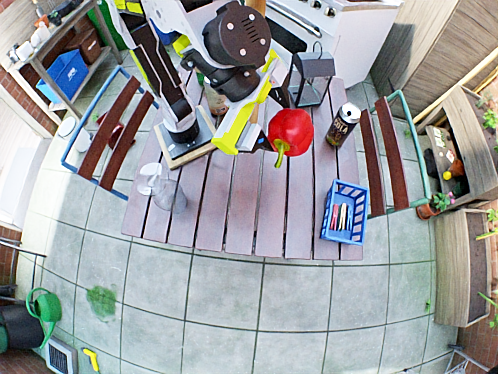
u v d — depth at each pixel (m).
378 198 0.627
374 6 0.840
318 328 1.047
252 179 0.618
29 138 1.514
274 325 1.057
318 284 1.153
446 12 0.695
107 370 0.841
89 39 1.361
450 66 0.996
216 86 0.266
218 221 0.569
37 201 1.262
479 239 0.950
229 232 0.559
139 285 1.108
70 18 0.972
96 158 0.588
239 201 0.592
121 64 1.870
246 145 0.284
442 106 1.229
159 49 0.391
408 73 1.231
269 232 0.562
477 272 0.860
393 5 0.889
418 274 1.153
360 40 1.080
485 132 0.906
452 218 1.098
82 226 1.221
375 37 1.128
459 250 0.972
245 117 0.292
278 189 0.609
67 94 1.291
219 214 0.577
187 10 0.189
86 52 1.391
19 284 0.962
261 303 1.109
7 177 1.319
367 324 1.042
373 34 1.086
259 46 0.193
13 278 0.948
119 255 1.171
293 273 1.179
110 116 0.624
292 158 0.648
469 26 0.663
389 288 1.128
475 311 0.752
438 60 0.998
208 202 0.589
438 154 1.358
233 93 0.274
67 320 0.941
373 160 0.681
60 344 0.807
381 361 0.926
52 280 1.038
